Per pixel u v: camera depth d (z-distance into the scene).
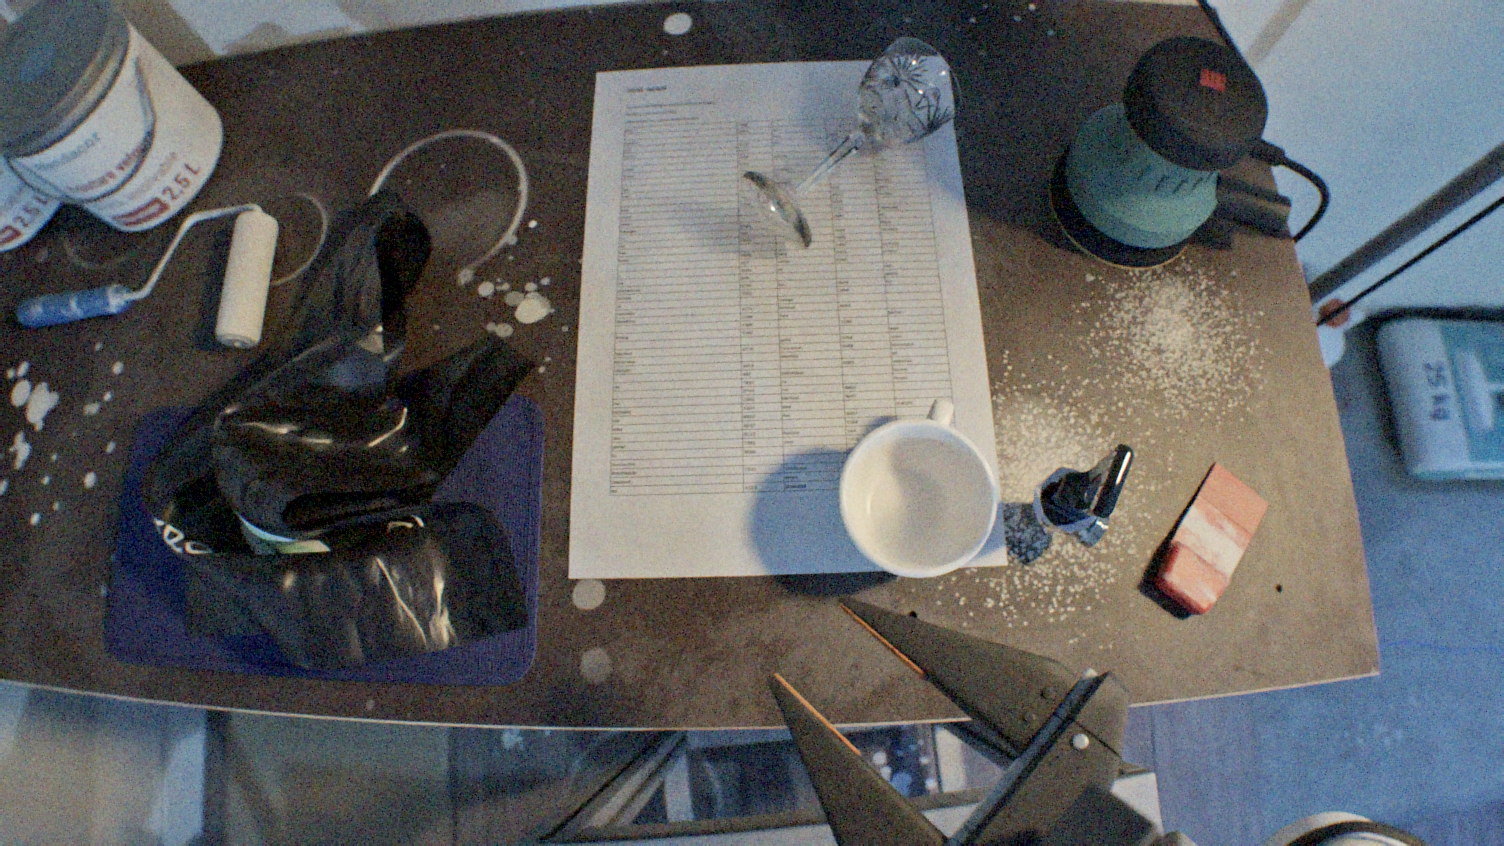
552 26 0.625
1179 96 0.423
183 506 0.445
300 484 0.392
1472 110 0.732
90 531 0.508
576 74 0.609
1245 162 0.569
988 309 0.537
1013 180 0.568
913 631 0.311
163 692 0.473
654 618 0.483
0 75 0.456
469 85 0.610
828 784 0.287
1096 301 0.537
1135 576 0.480
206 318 0.556
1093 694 0.270
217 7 0.585
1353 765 1.146
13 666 0.477
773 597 0.485
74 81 0.443
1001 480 0.502
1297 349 0.522
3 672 0.476
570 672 0.474
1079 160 0.513
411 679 0.470
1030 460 0.505
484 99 0.605
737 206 0.565
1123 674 0.463
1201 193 0.490
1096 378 0.520
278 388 0.429
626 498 0.505
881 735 1.191
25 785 0.823
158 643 0.478
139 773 1.045
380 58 0.624
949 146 0.576
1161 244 0.514
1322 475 0.495
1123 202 0.496
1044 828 0.251
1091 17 0.615
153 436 0.524
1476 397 1.219
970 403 0.517
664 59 0.610
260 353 0.545
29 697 0.857
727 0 0.627
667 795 1.048
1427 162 0.844
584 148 0.587
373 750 1.197
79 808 0.910
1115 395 0.516
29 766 0.836
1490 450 1.190
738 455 0.511
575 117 0.596
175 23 0.594
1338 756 1.152
